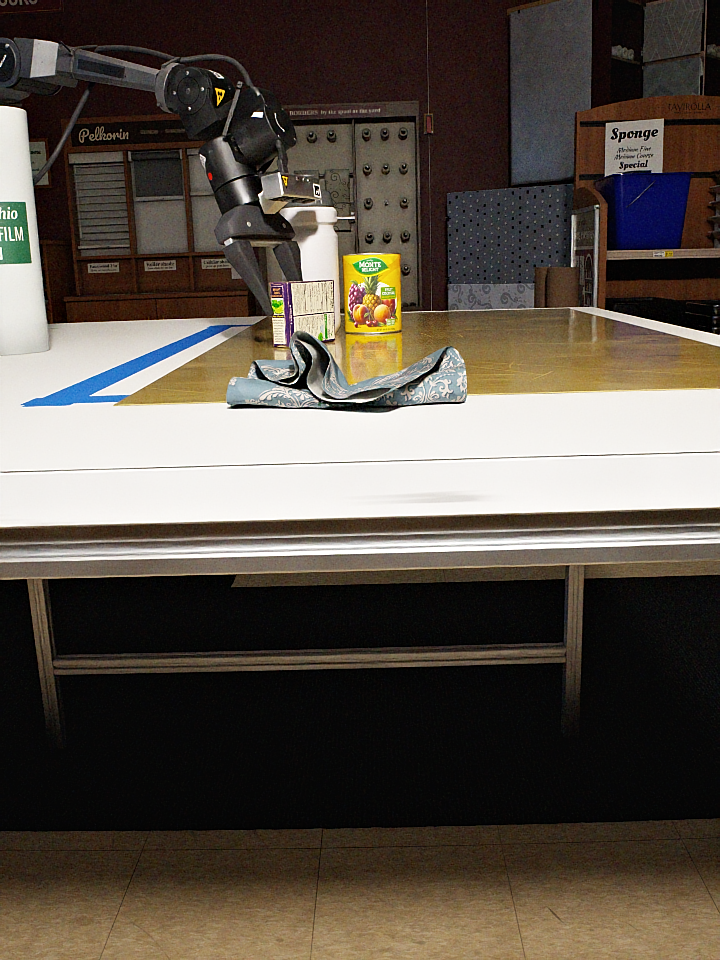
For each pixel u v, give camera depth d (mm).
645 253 3211
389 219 5657
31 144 5581
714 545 465
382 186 5611
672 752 1769
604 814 1581
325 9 5391
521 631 2371
